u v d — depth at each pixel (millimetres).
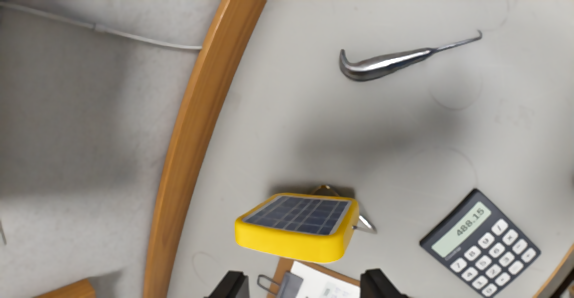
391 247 256
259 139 328
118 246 267
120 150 234
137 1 188
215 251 354
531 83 204
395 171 262
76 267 196
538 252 171
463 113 236
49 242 157
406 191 255
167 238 350
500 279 186
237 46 324
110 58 187
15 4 87
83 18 148
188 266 381
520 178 203
